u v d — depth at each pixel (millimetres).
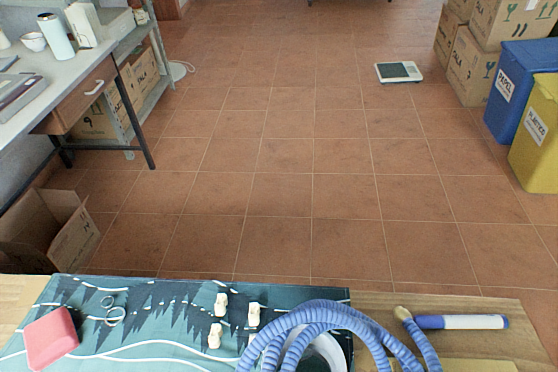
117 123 2028
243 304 576
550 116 1587
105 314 578
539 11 2003
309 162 2078
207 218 1801
